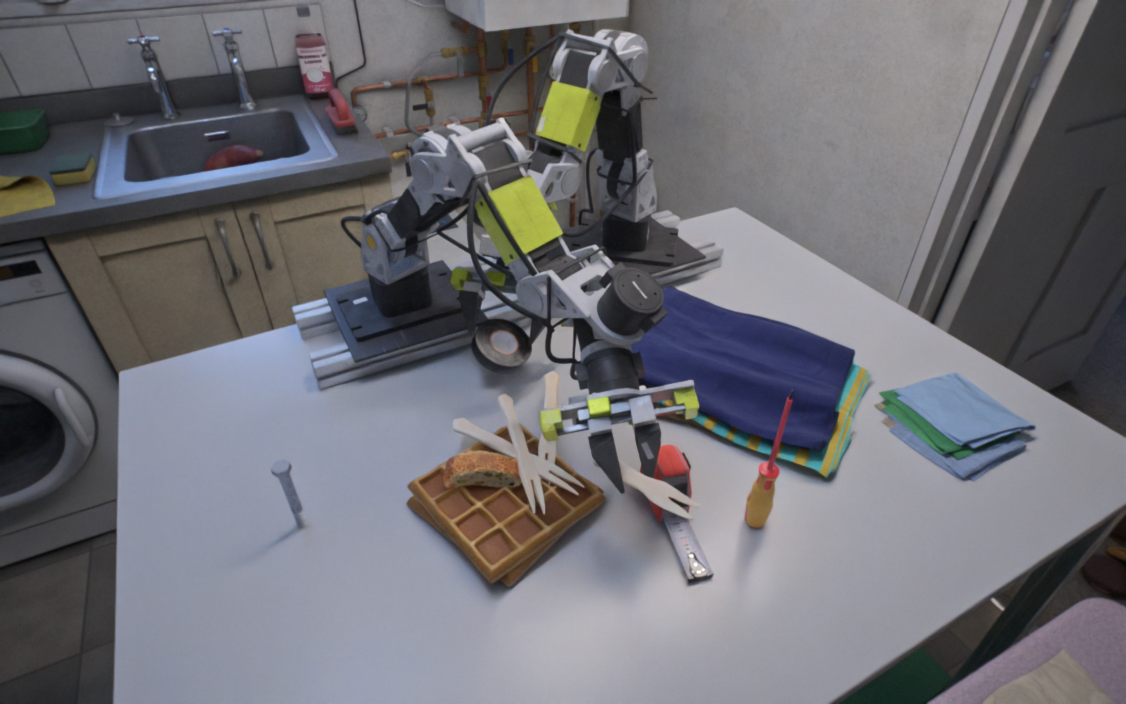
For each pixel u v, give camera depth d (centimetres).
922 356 99.3
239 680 60.6
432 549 72.0
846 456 83.0
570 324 76.1
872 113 148.0
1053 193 147.0
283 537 73.2
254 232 146.3
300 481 79.7
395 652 62.7
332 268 160.5
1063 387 222.9
